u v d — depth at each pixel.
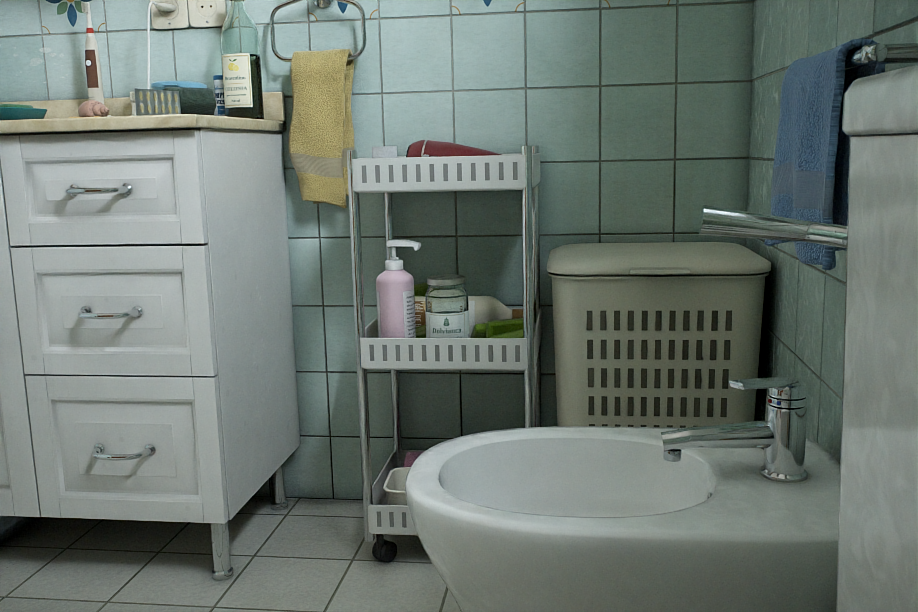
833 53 0.894
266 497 2.050
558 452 1.227
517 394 1.926
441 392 1.948
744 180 1.784
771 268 1.565
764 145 1.621
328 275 1.935
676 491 1.166
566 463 1.228
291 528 1.878
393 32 1.825
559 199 1.840
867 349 0.456
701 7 1.737
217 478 1.573
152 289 1.530
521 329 1.662
